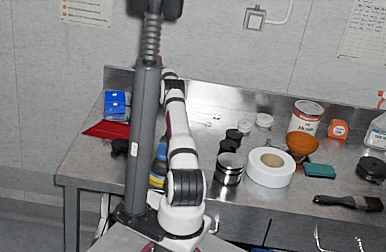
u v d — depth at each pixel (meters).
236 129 1.693
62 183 1.394
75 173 1.390
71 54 1.898
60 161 2.202
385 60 1.792
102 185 1.385
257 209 1.382
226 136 1.666
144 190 1.010
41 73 1.957
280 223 1.420
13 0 1.796
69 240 1.552
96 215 2.366
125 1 1.760
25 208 2.383
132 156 0.957
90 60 1.905
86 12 1.792
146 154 0.953
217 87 1.821
